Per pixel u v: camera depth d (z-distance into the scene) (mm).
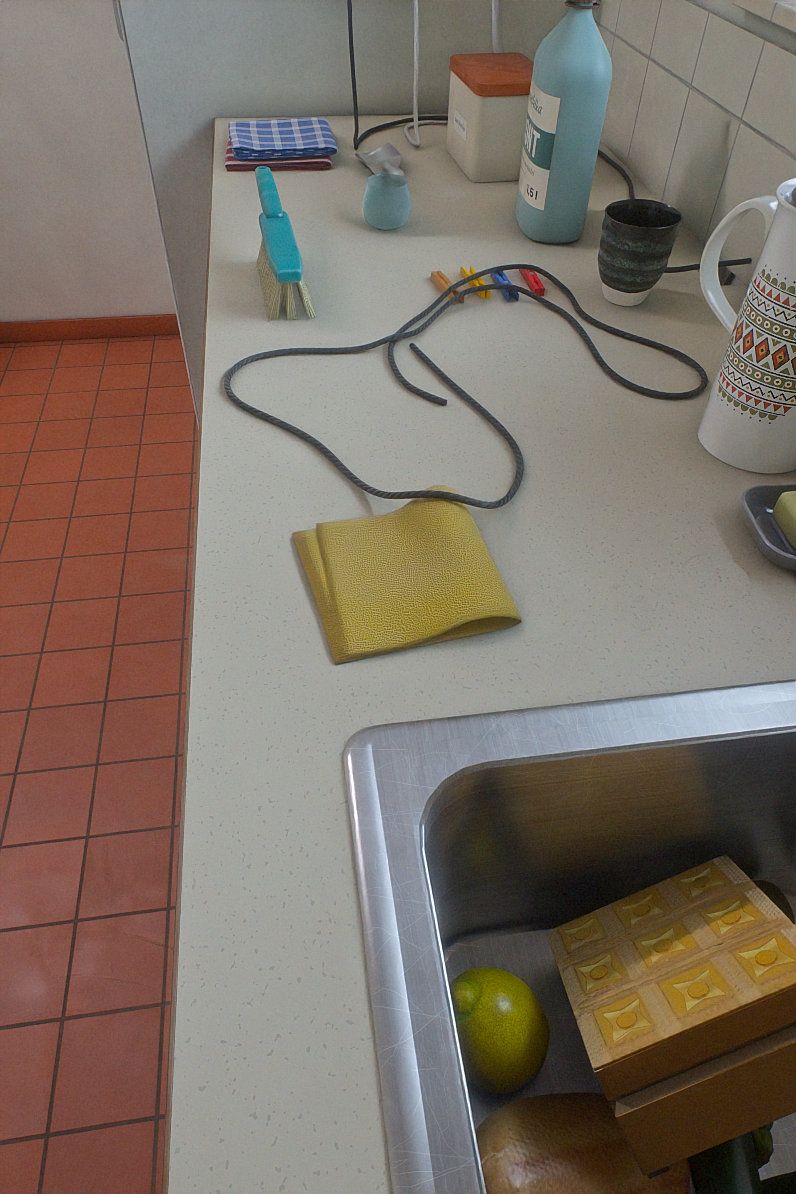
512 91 1096
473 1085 572
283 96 1365
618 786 520
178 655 1694
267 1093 360
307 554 602
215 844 443
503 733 496
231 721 501
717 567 609
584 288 940
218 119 1367
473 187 1166
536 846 561
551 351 835
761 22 892
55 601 1796
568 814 536
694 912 539
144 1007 1211
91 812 1435
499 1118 492
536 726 500
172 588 1832
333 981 394
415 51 1212
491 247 1017
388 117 1396
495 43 1301
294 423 732
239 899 422
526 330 865
